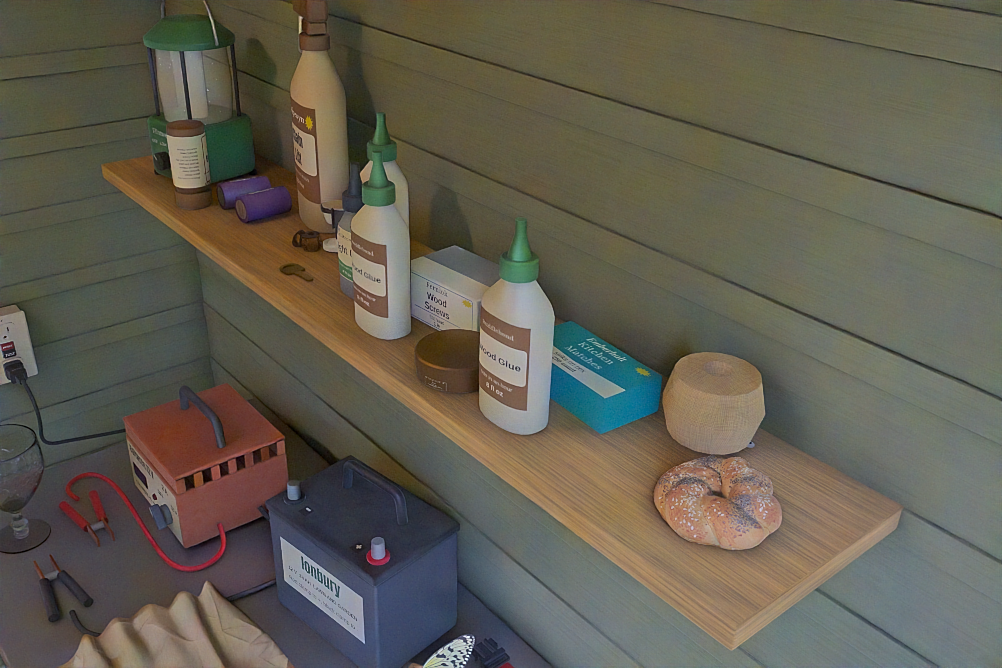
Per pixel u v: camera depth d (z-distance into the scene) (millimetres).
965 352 633
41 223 1495
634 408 786
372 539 1051
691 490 667
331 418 1439
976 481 653
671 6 739
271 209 1154
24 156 1445
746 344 777
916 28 594
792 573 637
